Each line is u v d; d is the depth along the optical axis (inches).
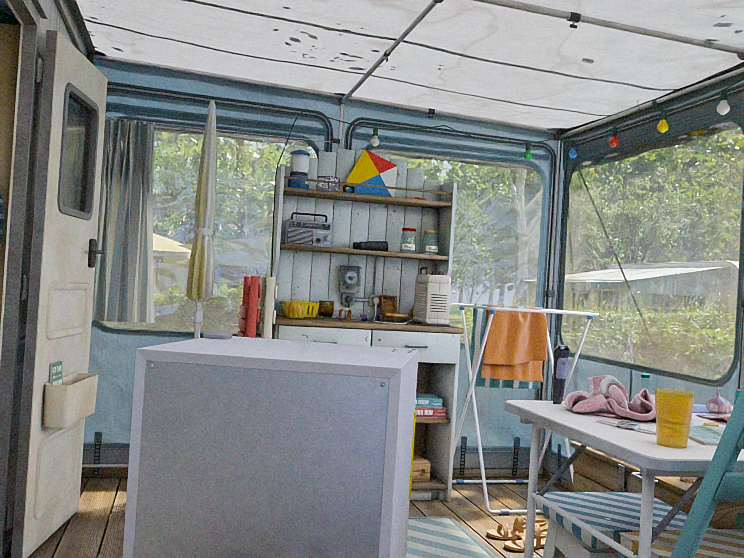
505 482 160.10
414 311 151.12
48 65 101.44
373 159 154.98
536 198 991.81
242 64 138.91
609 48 112.00
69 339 114.19
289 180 146.64
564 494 82.13
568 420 68.27
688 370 257.40
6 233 102.31
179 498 54.06
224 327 478.58
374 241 149.95
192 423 54.06
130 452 54.56
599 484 111.06
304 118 154.96
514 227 1478.78
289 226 147.77
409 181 157.41
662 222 1105.96
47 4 107.25
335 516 52.73
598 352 311.49
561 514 69.66
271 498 53.28
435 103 153.01
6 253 99.27
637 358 278.28
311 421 53.06
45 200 101.28
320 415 53.00
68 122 132.36
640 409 71.46
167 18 117.49
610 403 72.20
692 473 57.13
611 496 82.51
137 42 133.74
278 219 143.15
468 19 106.65
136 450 54.51
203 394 54.01
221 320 475.25
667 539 63.59
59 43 102.32
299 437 53.14
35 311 101.07
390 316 150.40
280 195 143.23
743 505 92.68
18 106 99.83
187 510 53.97
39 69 100.65
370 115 158.20
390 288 156.49
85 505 128.23
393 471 52.32
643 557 57.34
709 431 65.67
